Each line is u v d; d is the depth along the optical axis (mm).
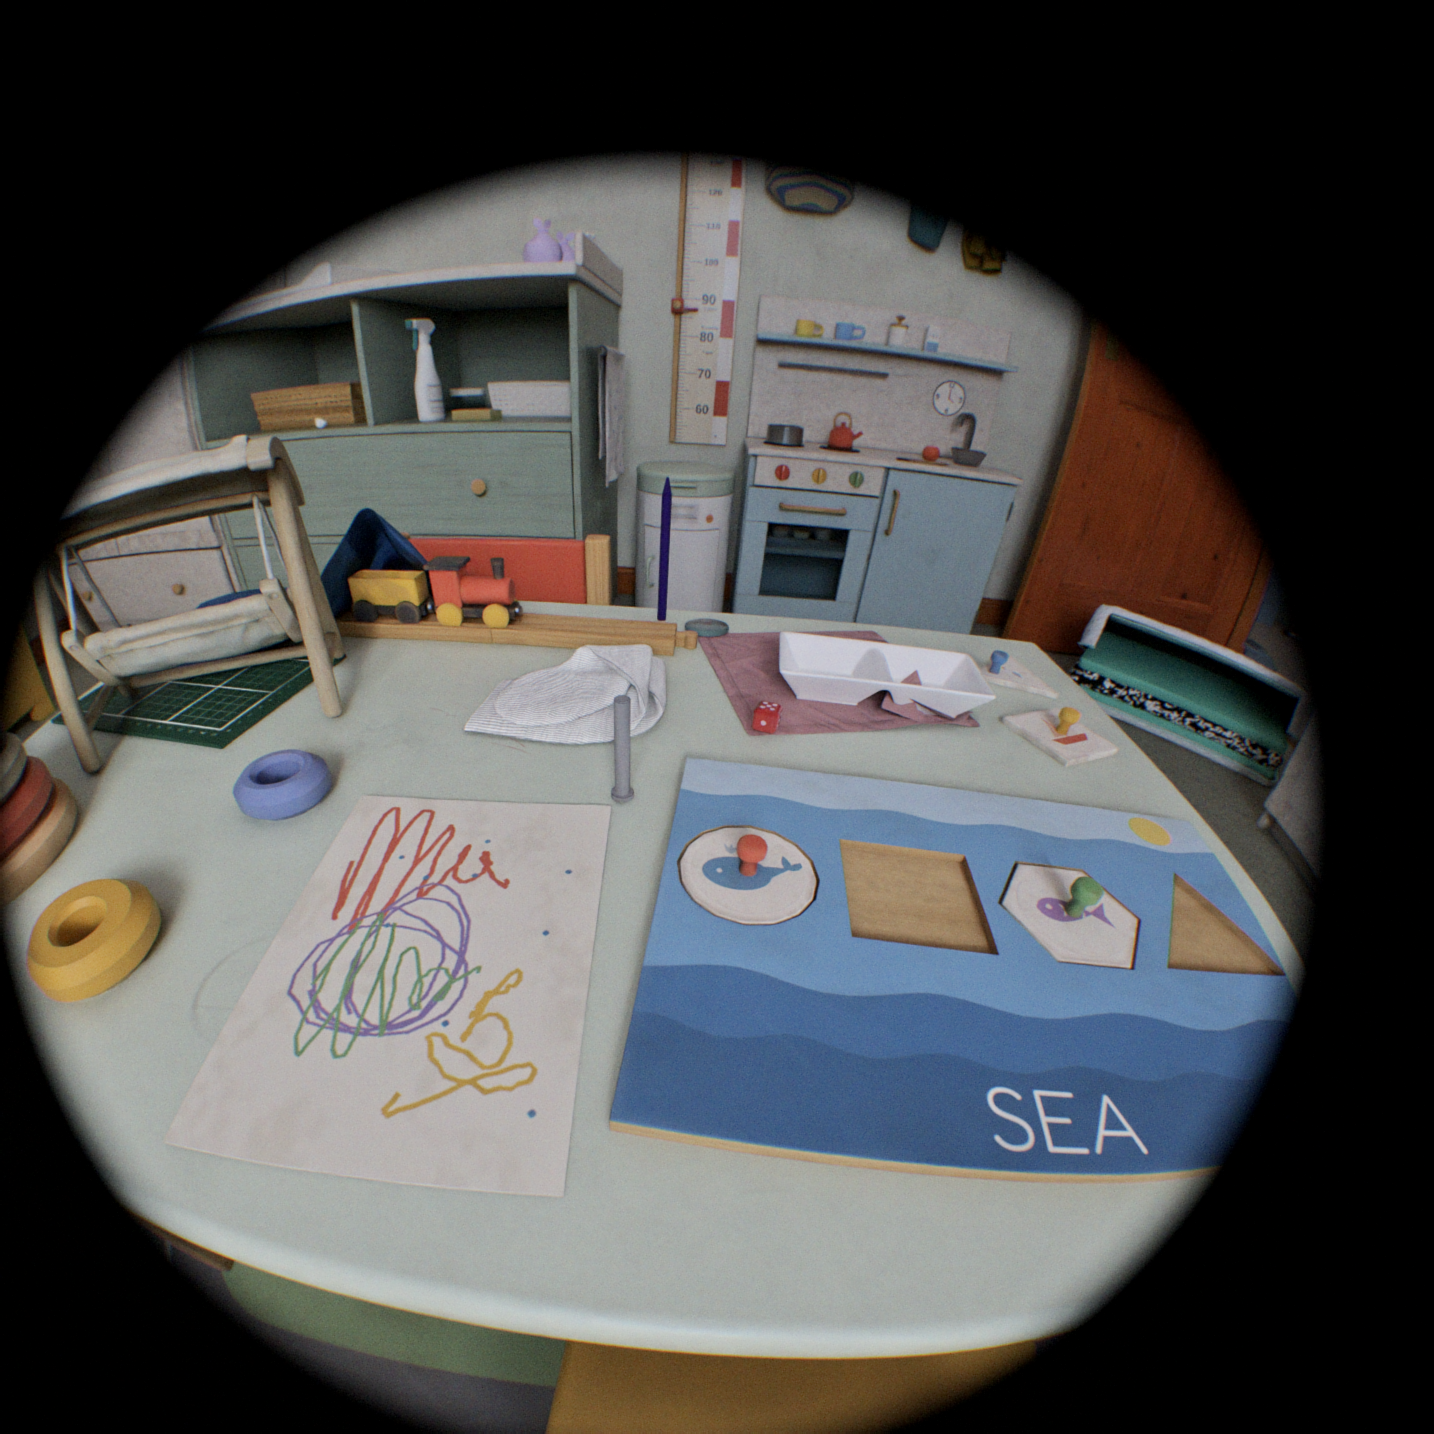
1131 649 1597
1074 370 1468
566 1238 149
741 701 390
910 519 1527
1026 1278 139
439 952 222
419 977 213
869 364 1524
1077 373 1472
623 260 1436
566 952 225
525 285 1105
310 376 1600
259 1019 194
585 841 275
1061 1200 156
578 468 1278
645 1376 270
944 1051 188
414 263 1447
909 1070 182
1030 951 221
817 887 253
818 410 1619
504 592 436
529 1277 141
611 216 1359
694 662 440
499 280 1026
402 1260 142
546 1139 170
